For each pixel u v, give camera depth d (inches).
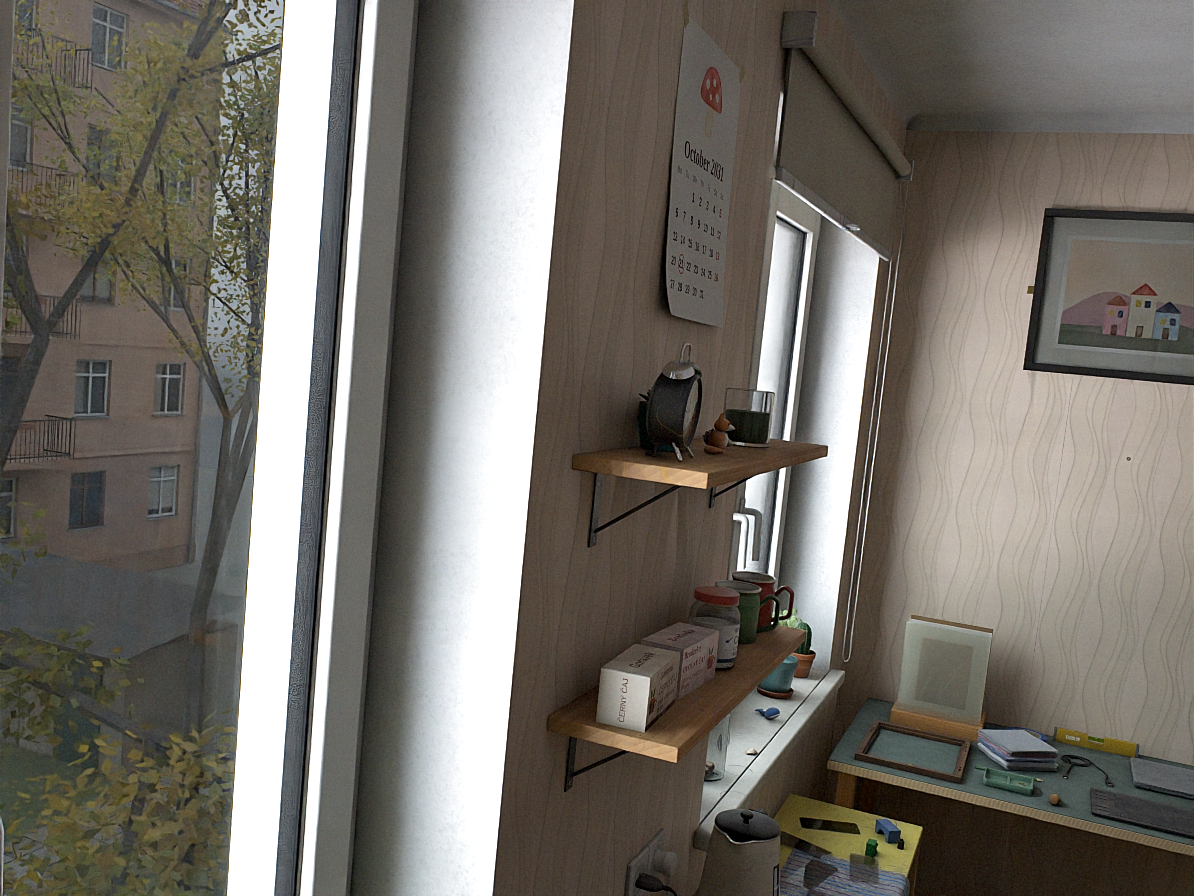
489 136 49.78
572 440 53.72
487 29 49.52
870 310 128.05
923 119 132.30
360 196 47.38
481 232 50.22
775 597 73.25
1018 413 130.36
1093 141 125.54
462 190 50.49
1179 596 124.66
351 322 47.93
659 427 54.69
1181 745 125.43
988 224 130.51
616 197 54.82
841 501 130.64
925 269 133.65
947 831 136.35
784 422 128.31
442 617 52.22
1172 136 122.37
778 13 76.75
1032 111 125.65
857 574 139.00
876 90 112.87
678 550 71.62
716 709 58.75
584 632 58.41
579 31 48.65
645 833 72.99
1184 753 125.35
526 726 53.09
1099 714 128.68
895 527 136.80
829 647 132.20
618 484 60.18
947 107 127.62
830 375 130.32
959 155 131.36
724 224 71.05
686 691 60.79
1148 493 125.33
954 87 118.63
